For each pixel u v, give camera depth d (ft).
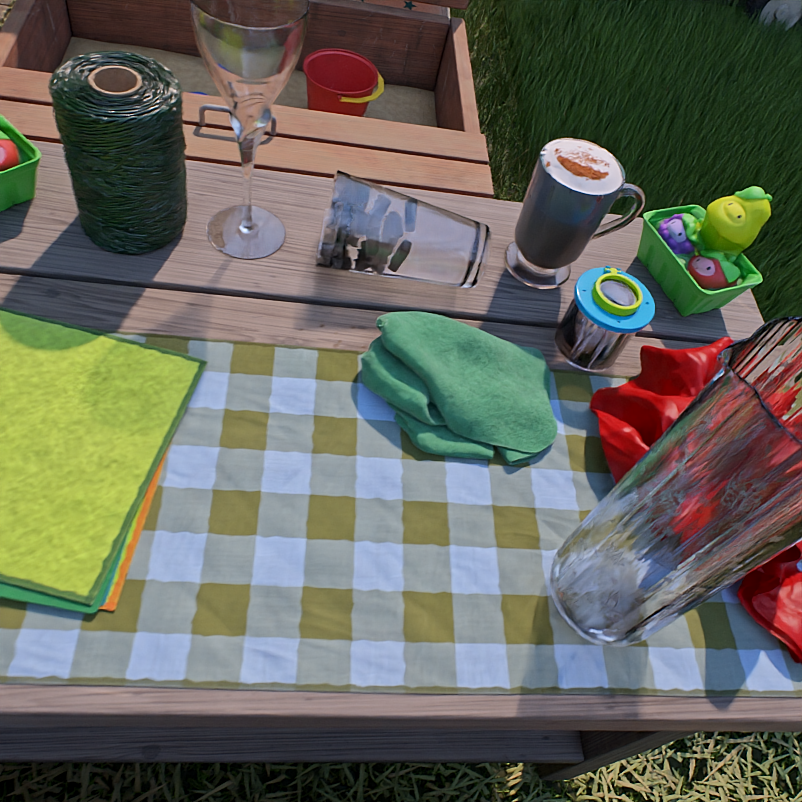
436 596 1.696
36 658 1.473
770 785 3.474
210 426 1.846
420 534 1.779
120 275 2.079
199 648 1.539
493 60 6.425
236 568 1.651
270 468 1.808
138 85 1.838
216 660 1.531
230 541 1.684
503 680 1.613
